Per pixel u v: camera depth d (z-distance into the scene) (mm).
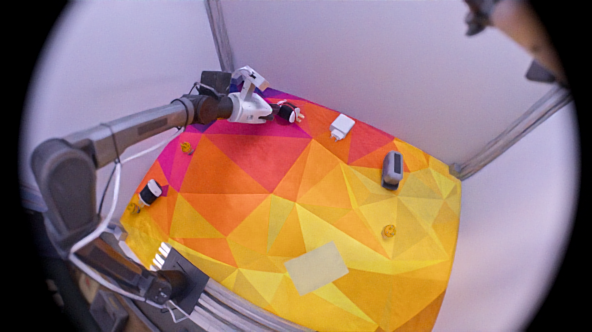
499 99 280
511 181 284
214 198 494
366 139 611
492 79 261
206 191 502
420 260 419
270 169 545
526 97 216
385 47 384
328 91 607
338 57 479
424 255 425
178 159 547
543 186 175
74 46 147
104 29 189
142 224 430
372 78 485
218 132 603
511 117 282
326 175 543
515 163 281
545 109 175
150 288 195
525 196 222
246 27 499
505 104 275
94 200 113
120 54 262
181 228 443
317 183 530
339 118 607
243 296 372
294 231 464
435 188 531
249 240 446
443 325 278
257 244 442
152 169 524
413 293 372
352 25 375
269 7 410
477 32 77
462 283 315
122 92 321
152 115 206
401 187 531
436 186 535
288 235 458
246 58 625
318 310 363
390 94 497
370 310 358
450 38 265
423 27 286
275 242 448
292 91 682
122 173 408
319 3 355
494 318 160
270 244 445
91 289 613
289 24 443
